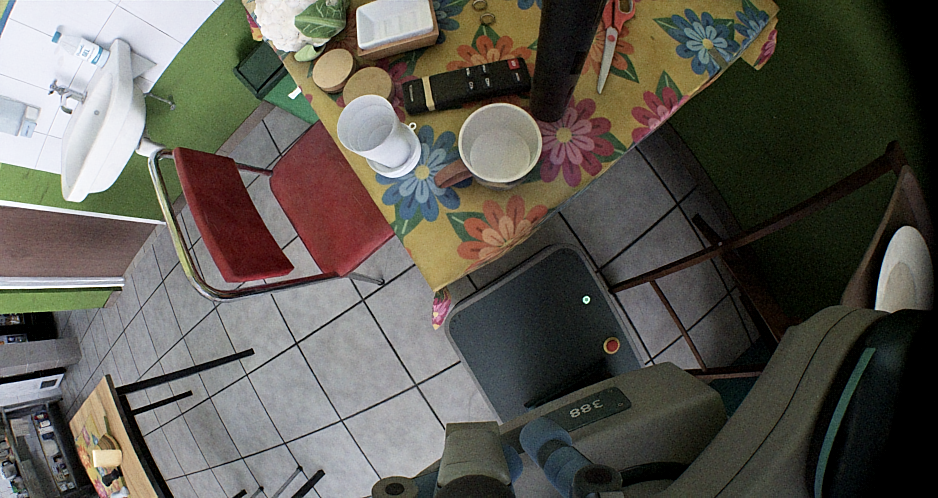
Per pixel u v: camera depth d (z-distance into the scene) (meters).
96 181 0.770
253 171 0.818
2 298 1.116
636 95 0.320
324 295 1.302
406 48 0.425
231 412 1.459
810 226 0.390
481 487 0.056
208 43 0.995
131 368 1.876
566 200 0.371
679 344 0.801
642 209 0.898
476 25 0.405
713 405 0.125
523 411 0.767
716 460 0.091
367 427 1.185
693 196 0.823
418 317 1.155
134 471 0.663
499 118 0.347
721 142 0.616
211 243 0.506
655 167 0.885
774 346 0.443
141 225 1.694
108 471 0.742
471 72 0.378
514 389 0.784
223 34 1.001
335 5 0.412
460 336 0.854
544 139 0.363
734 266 0.431
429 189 0.412
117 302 1.986
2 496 1.404
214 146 1.479
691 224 0.822
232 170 0.689
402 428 1.134
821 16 0.165
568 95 0.294
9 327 2.118
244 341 1.446
